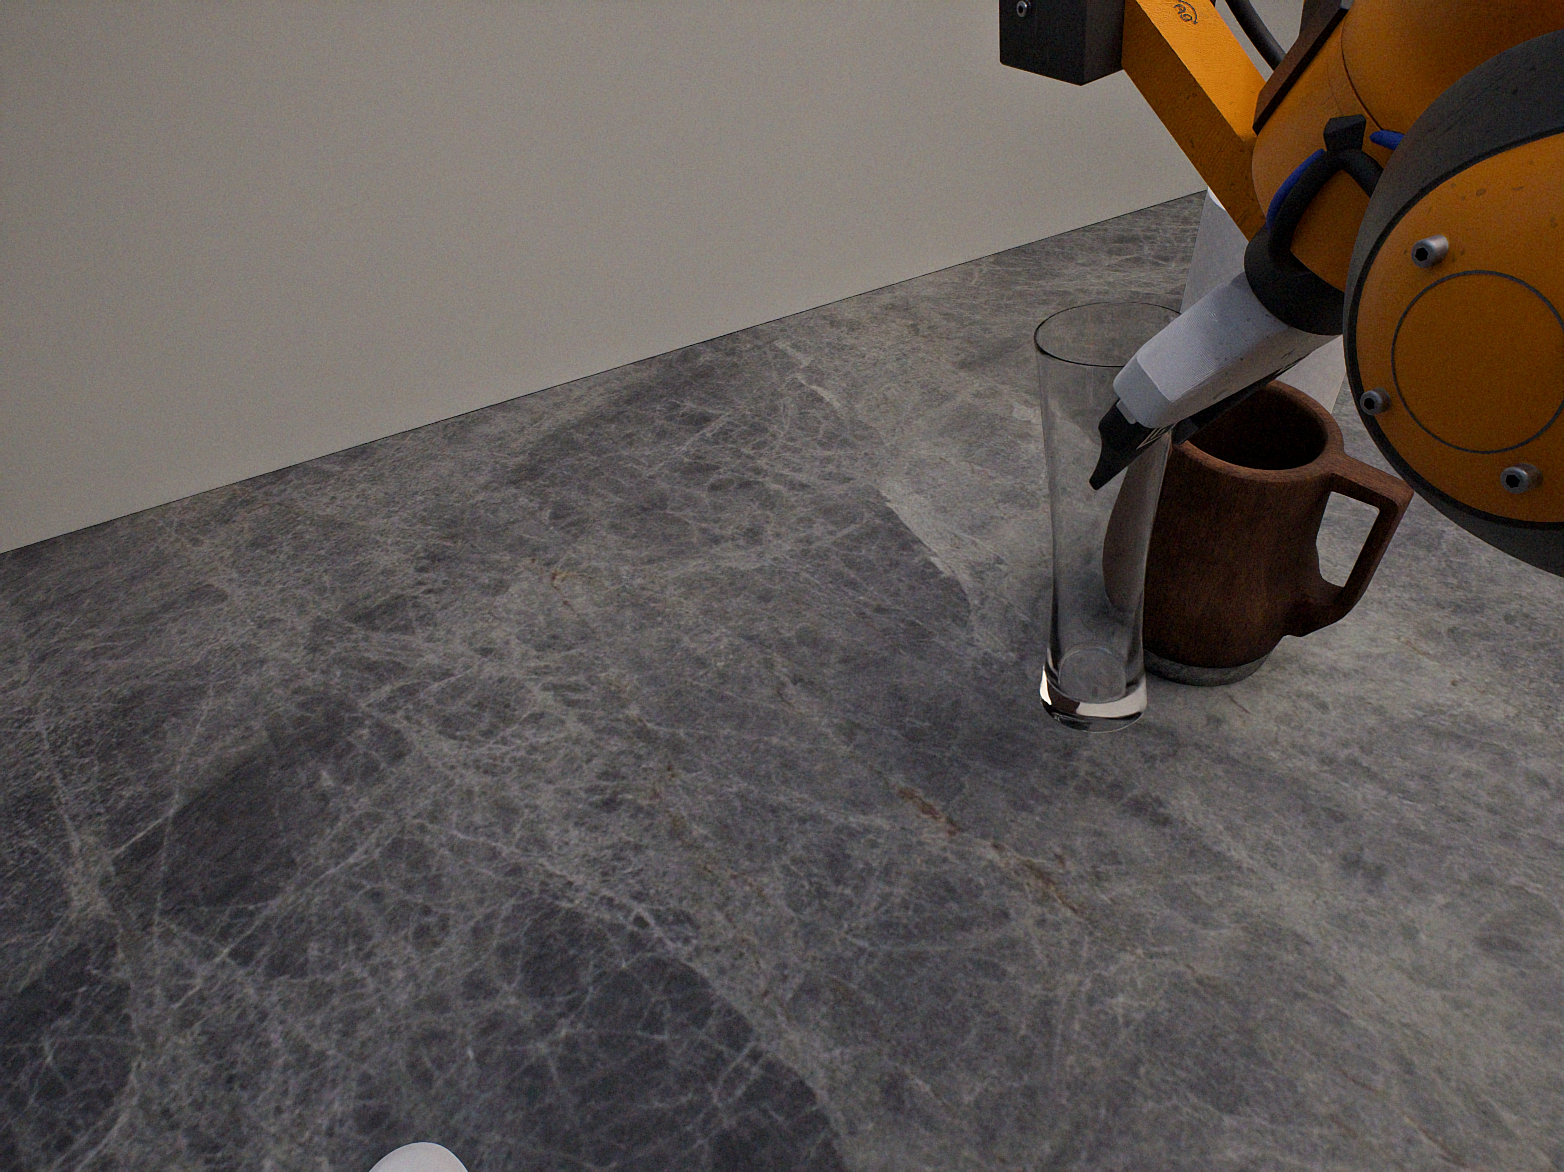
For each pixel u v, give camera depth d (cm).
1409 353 19.0
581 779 66.4
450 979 56.9
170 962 58.6
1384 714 66.7
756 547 82.3
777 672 72.3
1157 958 55.5
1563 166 16.4
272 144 78.6
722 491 87.9
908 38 97.4
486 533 85.5
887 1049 52.8
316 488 91.4
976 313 107.8
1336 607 62.3
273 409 90.4
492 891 60.8
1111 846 60.7
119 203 76.4
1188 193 126.1
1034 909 58.0
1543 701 66.7
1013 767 65.2
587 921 59.0
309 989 56.9
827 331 106.8
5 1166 51.0
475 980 56.8
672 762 67.0
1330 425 61.0
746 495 87.3
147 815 66.2
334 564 83.6
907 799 63.9
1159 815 62.1
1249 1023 52.7
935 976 55.5
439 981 56.8
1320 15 30.2
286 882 62.0
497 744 68.9
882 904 58.8
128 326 81.4
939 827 62.3
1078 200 118.7
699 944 57.6
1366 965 54.6
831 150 100.5
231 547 86.0
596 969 56.8
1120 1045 52.3
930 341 104.2
